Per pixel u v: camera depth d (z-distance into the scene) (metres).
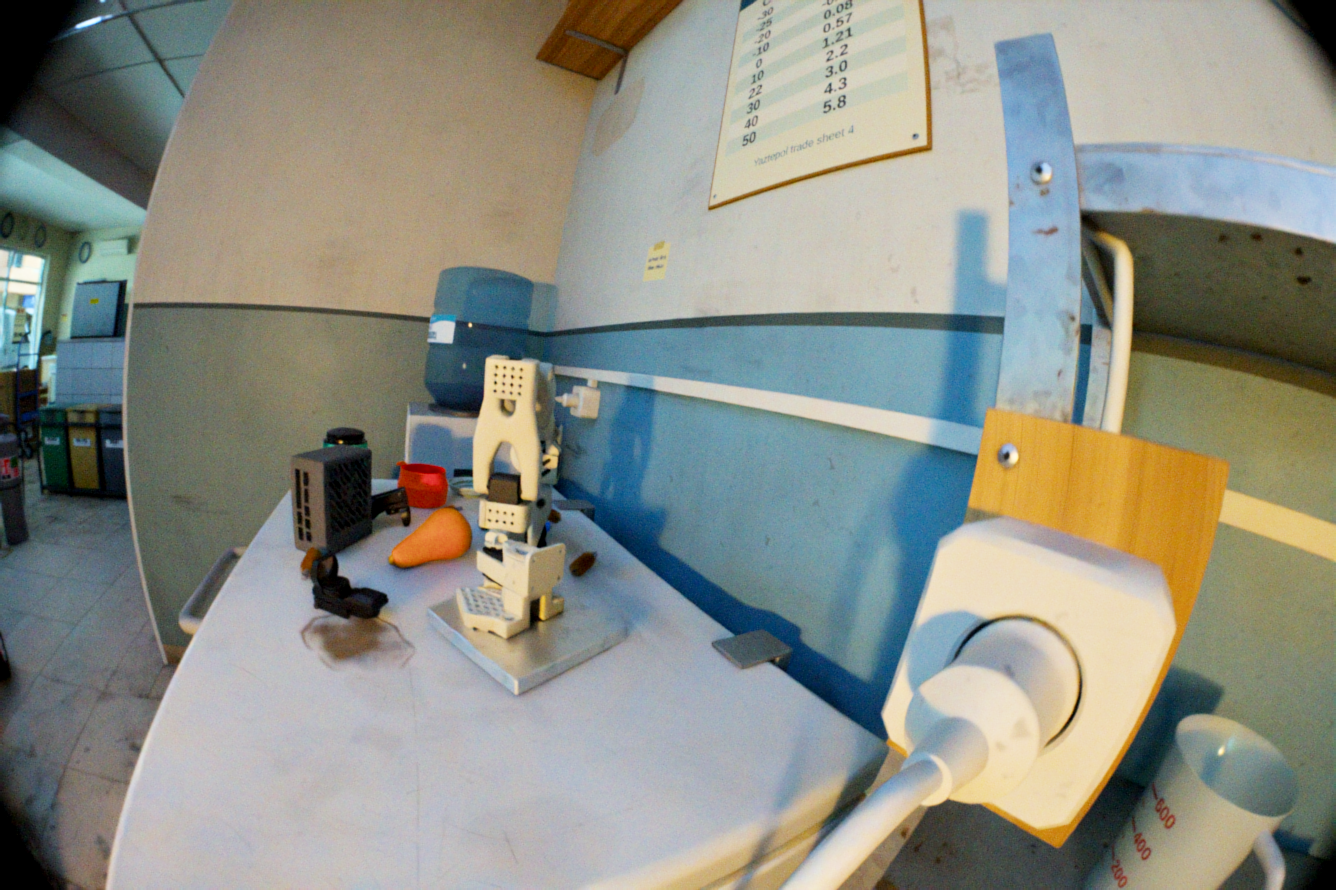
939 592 0.112
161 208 0.651
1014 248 0.134
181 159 0.640
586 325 1.190
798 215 0.578
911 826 0.151
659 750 0.310
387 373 1.245
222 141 0.716
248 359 0.975
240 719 0.201
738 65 0.673
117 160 1.594
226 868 0.096
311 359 1.097
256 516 1.066
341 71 0.869
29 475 1.087
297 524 0.467
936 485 0.421
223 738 0.176
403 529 0.629
